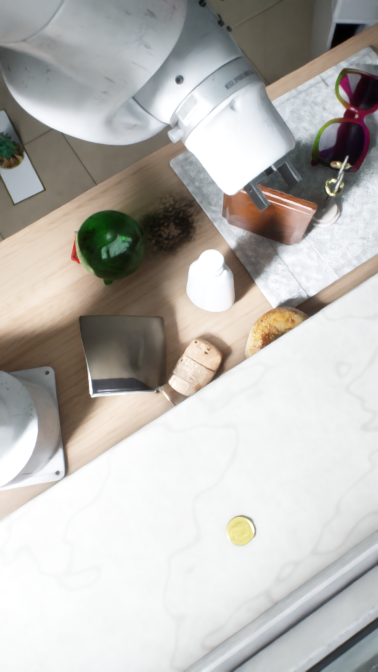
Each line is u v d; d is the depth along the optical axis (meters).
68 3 0.202
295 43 1.595
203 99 0.345
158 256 0.586
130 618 0.363
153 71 0.297
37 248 0.590
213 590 0.367
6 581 0.370
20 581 0.370
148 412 0.545
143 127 0.376
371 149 0.610
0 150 1.461
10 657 0.358
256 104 0.361
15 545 0.375
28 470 0.485
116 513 0.380
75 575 0.370
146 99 0.364
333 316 0.413
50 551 0.374
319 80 0.633
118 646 0.359
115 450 0.390
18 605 0.366
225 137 0.360
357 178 0.601
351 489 0.381
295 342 0.408
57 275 0.582
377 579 0.326
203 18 0.337
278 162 0.380
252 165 0.364
